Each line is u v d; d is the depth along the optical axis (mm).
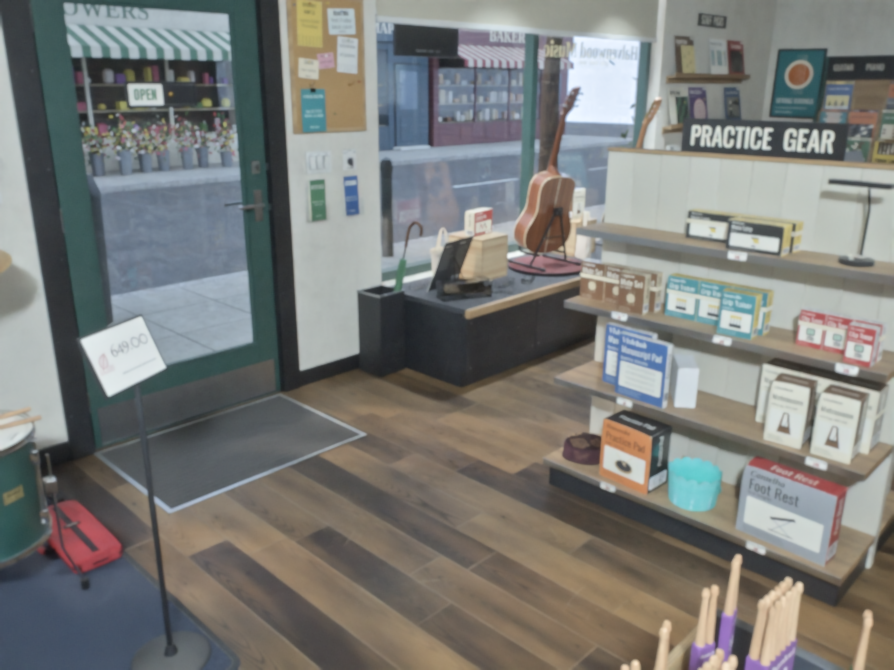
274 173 3802
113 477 3249
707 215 2685
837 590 2424
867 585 2552
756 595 2501
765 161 2588
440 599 2480
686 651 1163
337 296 4290
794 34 7314
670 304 2795
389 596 2494
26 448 2211
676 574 2608
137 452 3458
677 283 2757
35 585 2539
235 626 2355
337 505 3034
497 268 4721
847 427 2344
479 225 4647
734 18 6841
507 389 4194
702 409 2767
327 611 2423
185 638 2271
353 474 3276
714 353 2870
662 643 946
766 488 2523
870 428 2408
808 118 7368
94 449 3450
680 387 2765
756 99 7509
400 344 4418
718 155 2687
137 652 2221
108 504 3040
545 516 2958
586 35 5418
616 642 2289
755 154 2620
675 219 2865
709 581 2571
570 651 2252
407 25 4338
